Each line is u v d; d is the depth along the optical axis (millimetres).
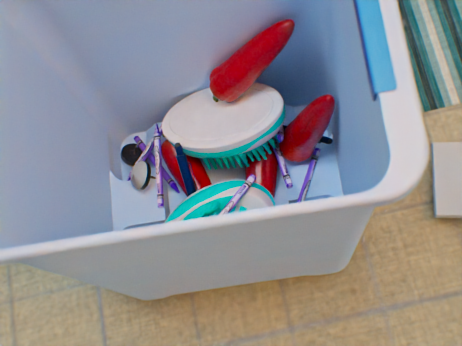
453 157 747
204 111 739
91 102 749
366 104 509
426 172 783
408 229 766
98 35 657
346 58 577
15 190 547
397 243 763
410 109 451
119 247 489
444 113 801
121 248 493
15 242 531
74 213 658
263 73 750
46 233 589
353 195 439
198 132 723
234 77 690
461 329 728
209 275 663
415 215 769
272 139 746
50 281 801
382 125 458
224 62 704
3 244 508
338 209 444
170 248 516
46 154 618
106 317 779
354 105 569
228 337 755
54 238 603
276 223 481
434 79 814
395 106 453
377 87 457
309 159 757
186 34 670
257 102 714
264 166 754
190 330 763
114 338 771
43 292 798
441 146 753
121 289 673
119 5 621
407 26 839
